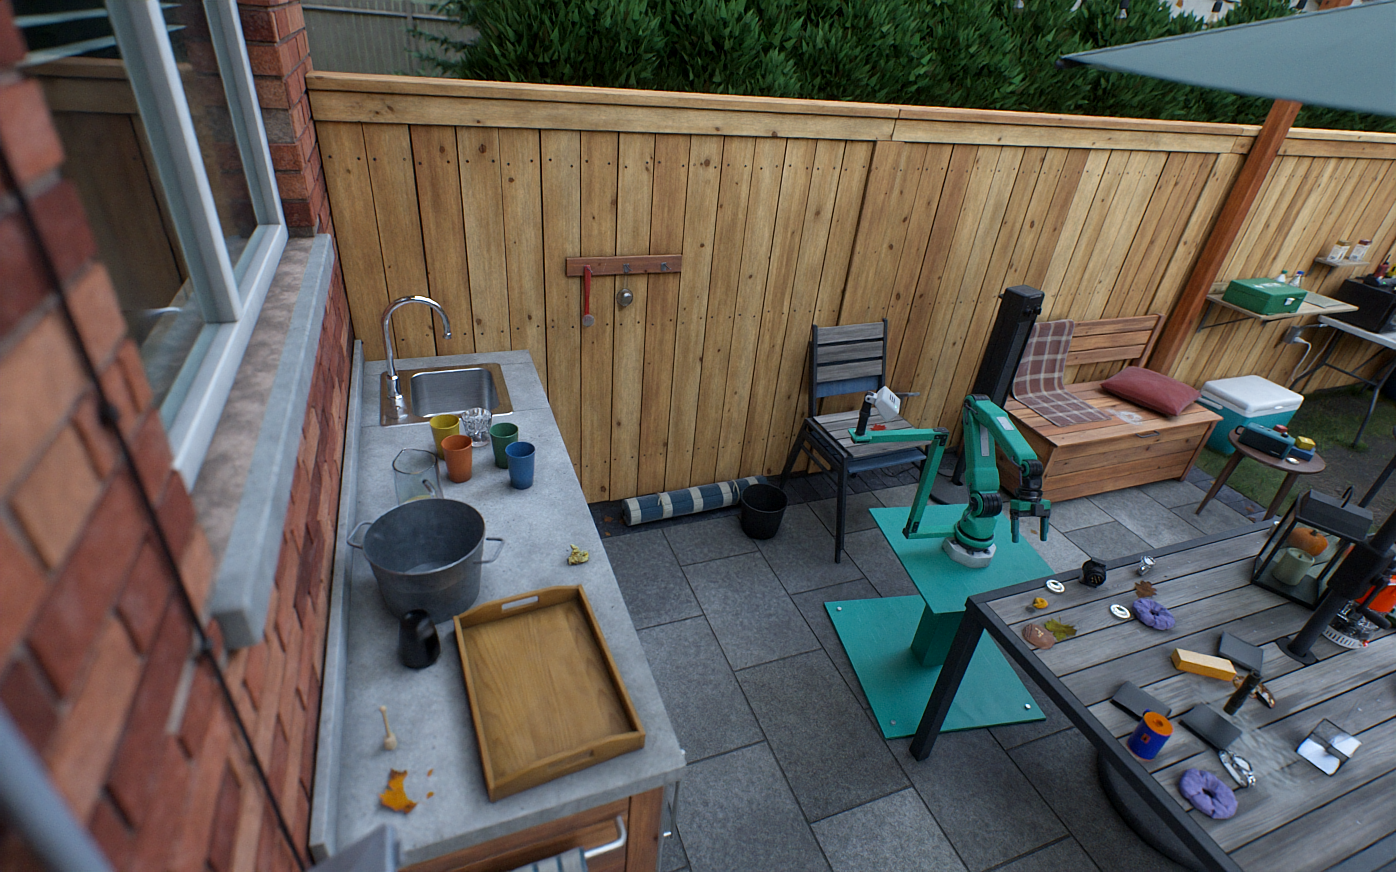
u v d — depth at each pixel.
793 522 3.427
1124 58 1.259
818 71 3.602
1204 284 3.982
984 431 2.350
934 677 2.659
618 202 2.629
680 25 3.352
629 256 2.745
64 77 1.788
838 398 3.547
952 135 2.986
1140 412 3.812
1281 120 3.528
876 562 3.224
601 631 1.495
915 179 3.054
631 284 2.824
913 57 3.867
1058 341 3.831
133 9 1.032
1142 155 3.460
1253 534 2.408
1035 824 2.206
